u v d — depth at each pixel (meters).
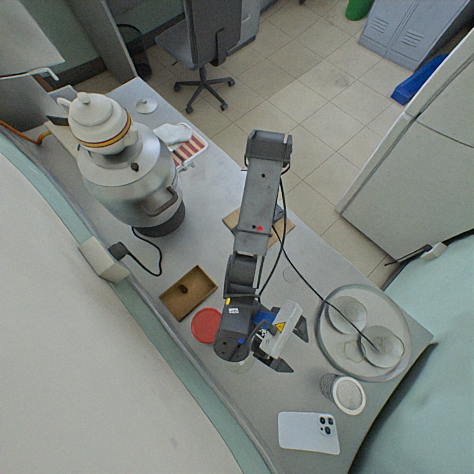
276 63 2.519
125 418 0.251
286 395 0.699
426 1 2.225
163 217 0.743
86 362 0.260
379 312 0.777
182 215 0.875
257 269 0.832
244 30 2.453
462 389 0.612
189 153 1.006
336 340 0.748
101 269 0.523
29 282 0.285
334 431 0.662
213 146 1.023
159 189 0.641
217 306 0.788
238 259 0.448
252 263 0.445
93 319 0.348
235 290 0.484
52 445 0.185
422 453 0.580
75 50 2.272
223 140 2.156
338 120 2.237
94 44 2.294
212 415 0.480
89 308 0.363
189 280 0.815
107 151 0.535
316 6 2.809
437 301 0.947
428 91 0.987
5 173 0.546
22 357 0.207
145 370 0.371
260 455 0.586
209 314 0.699
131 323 0.478
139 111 1.087
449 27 2.235
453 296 0.899
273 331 0.404
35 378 0.203
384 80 2.417
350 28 2.682
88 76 2.413
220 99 2.220
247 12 2.362
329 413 0.680
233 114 2.266
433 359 0.723
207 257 0.848
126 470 0.219
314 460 0.652
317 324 0.754
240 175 0.971
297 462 0.650
